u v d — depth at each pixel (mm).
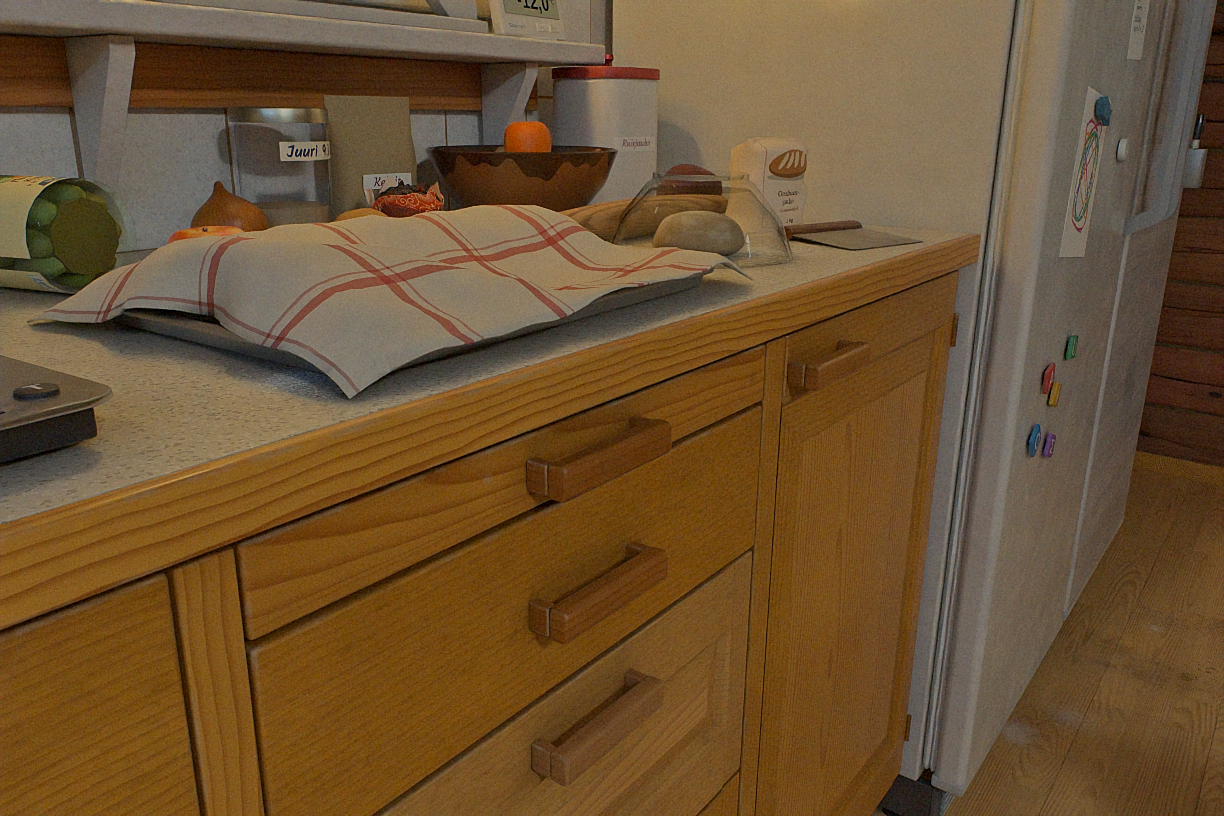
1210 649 1933
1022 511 1324
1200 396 2783
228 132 989
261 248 538
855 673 1128
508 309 568
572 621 575
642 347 602
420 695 524
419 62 1150
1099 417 1715
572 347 576
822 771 1097
